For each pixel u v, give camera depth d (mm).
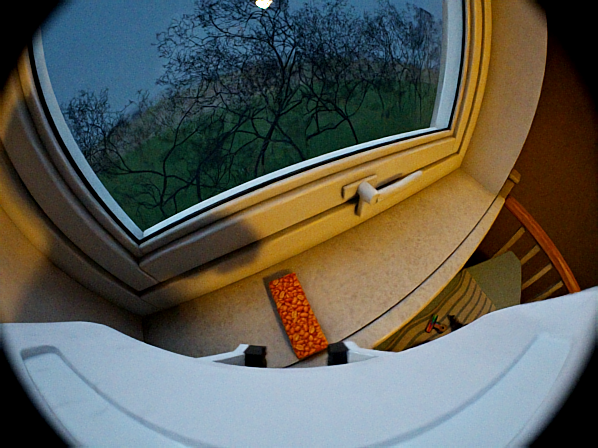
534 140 476
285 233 255
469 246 255
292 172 224
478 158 341
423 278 240
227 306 251
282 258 287
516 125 186
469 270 415
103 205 125
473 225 282
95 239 121
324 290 256
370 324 214
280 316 225
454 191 354
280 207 223
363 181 249
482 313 315
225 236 214
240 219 209
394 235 301
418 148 277
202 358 57
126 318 193
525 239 764
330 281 264
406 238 293
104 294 158
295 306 231
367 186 241
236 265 248
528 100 120
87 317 112
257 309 246
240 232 221
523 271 792
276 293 247
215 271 237
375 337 199
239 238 227
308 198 234
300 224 263
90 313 122
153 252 188
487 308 317
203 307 251
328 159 235
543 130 361
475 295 357
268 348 207
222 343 212
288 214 238
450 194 349
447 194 350
